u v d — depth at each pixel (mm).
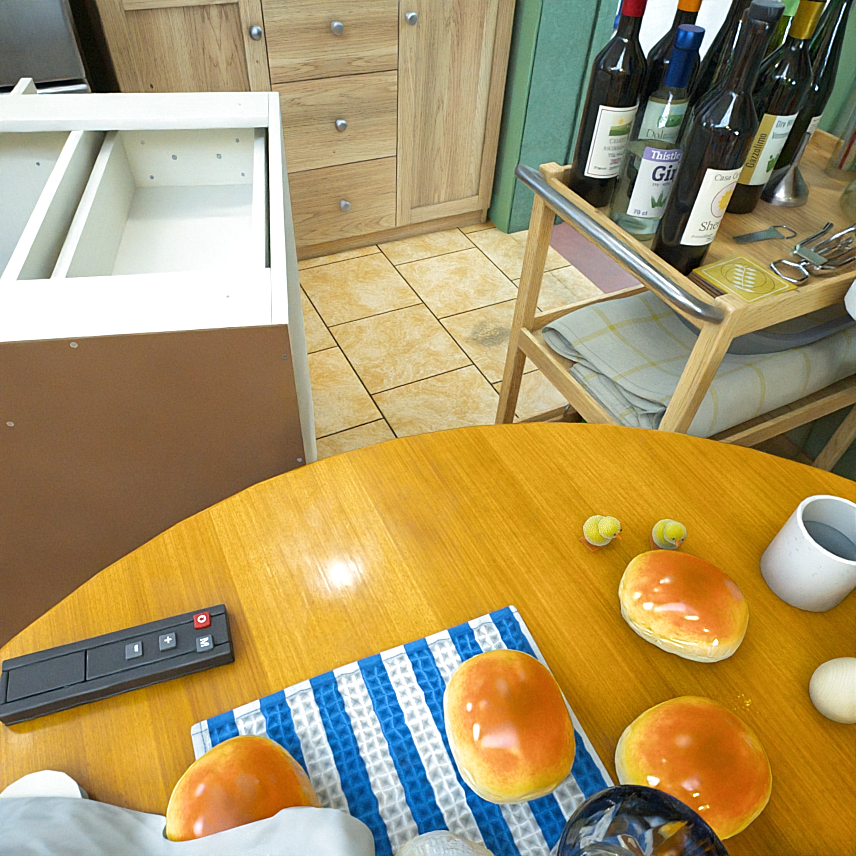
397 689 494
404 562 574
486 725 426
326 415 1733
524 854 424
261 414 722
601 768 463
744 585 575
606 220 933
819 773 470
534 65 2016
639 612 512
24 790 420
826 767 473
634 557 589
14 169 1059
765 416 1138
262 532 588
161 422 706
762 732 488
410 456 660
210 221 1049
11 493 744
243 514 601
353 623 532
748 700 504
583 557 587
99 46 1823
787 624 551
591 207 958
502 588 561
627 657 523
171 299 660
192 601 538
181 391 680
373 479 637
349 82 1877
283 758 417
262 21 1676
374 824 432
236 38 1682
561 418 1464
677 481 654
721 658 507
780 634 544
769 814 450
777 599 567
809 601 548
